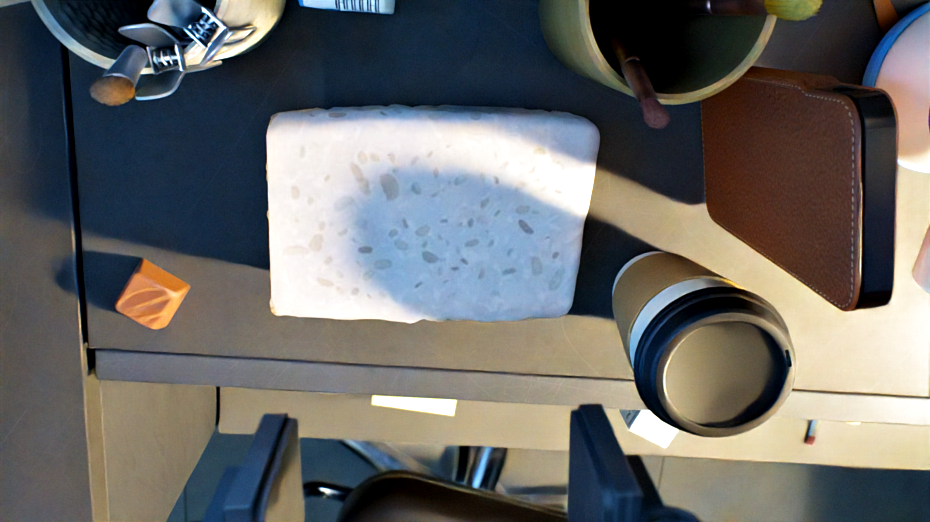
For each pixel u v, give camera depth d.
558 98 0.382
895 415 0.447
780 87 0.291
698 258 0.410
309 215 0.342
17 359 0.411
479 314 0.359
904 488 1.524
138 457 0.511
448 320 0.415
